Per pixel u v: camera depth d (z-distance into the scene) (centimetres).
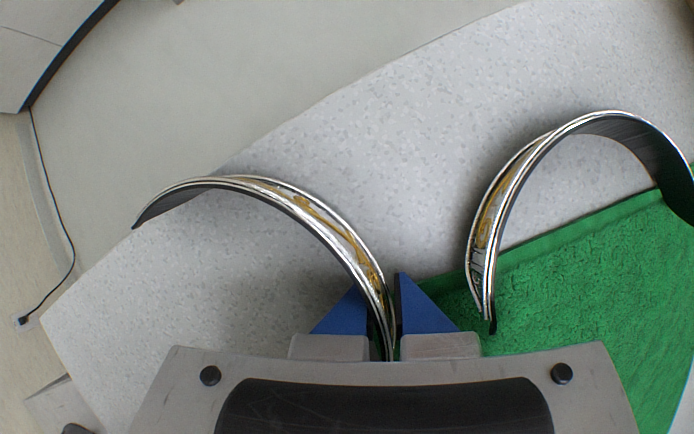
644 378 11.7
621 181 11.4
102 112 93.8
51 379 68.4
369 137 12.7
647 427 11.8
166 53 88.4
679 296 10.9
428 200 12.7
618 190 11.5
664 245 10.8
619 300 11.6
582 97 11.2
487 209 11.5
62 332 16.6
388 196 12.9
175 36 87.3
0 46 53.4
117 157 94.7
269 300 14.1
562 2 10.7
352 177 13.0
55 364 73.3
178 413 6.2
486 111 12.0
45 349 72.3
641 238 11.1
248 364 7.5
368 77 12.4
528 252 12.1
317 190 13.2
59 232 100.8
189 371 7.4
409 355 8.4
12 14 47.7
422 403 5.0
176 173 92.4
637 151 10.6
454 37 11.7
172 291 14.7
